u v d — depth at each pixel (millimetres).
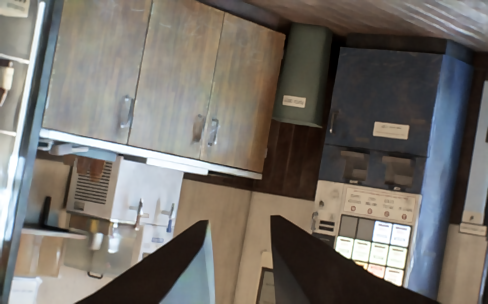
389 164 6177
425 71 6108
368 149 6253
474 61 6369
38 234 5468
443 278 6309
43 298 5839
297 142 6969
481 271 6189
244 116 6044
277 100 6391
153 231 5912
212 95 5820
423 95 6096
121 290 152
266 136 6213
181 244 174
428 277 6190
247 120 6068
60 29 4970
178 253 169
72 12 5014
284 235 174
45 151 5718
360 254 6170
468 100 6334
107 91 5233
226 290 7018
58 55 4977
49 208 5770
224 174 6144
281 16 6289
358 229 6206
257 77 6096
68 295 5975
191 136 5726
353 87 6347
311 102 6339
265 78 6151
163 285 153
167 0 5483
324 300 141
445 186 6231
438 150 6126
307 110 6338
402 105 6159
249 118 6079
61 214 5875
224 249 6960
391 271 6052
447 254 6314
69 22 5007
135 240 5876
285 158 7002
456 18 5485
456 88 6210
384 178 6163
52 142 5197
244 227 7093
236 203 7004
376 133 6226
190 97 5689
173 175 5987
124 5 5260
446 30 5853
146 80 5428
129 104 5355
